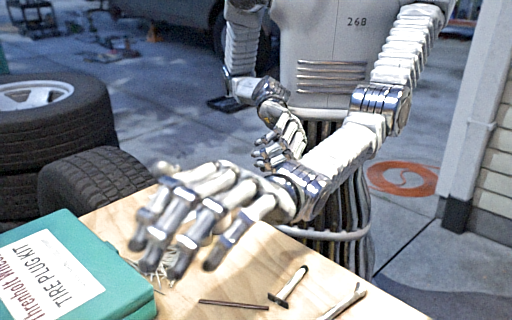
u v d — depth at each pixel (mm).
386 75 762
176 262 327
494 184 1870
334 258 1123
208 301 590
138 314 545
